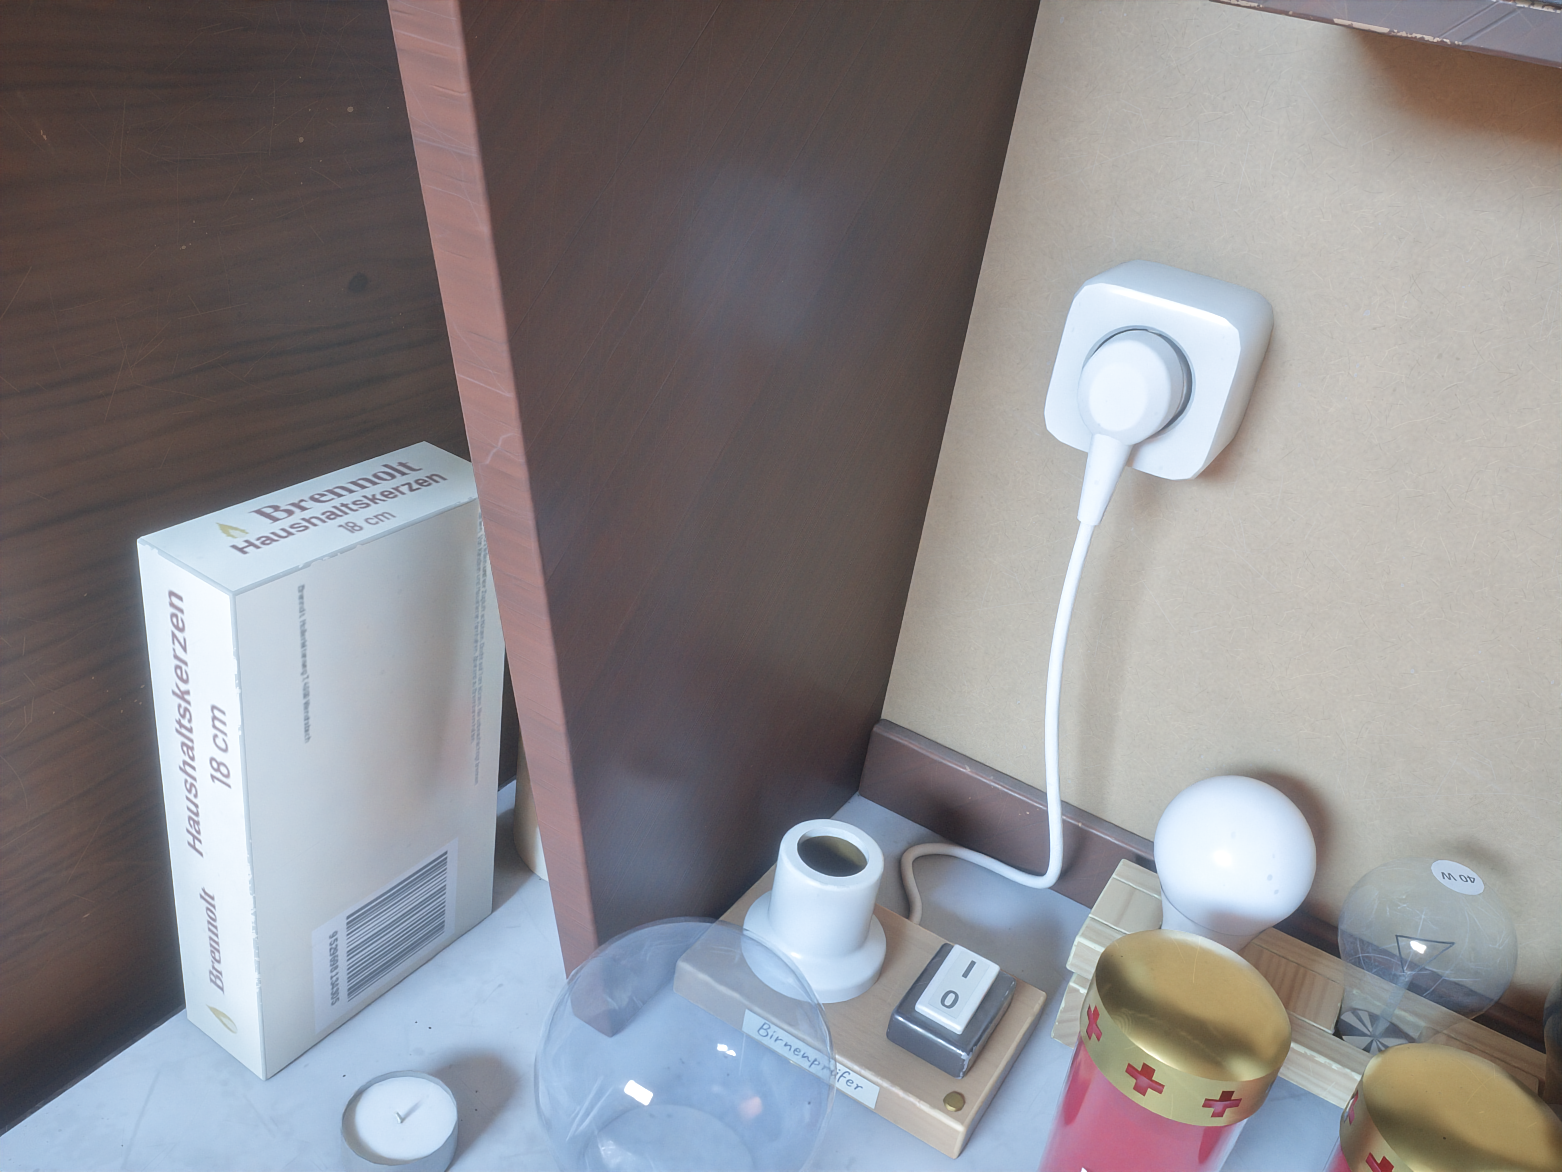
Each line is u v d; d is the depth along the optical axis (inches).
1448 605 19.45
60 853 18.09
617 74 11.84
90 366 15.77
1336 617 20.39
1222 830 19.21
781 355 16.56
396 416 20.58
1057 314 21.01
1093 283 18.76
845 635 22.33
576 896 17.79
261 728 15.86
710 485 16.22
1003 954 22.96
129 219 15.50
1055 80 19.74
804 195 15.56
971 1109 19.10
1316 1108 20.96
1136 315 18.53
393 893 19.40
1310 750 21.37
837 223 16.54
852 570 21.48
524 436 12.64
